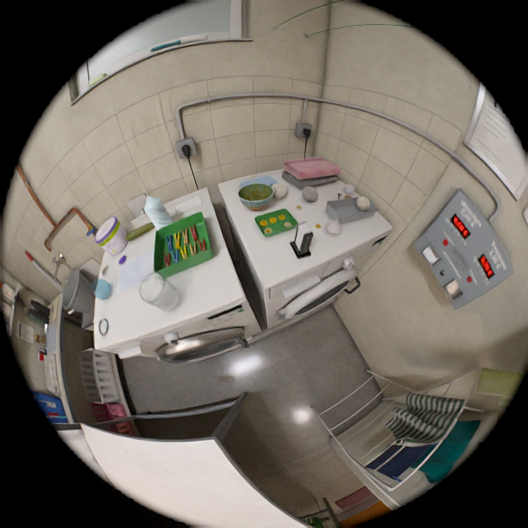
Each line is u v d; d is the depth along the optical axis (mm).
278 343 1175
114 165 345
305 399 911
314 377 1014
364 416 755
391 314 701
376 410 741
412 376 544
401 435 194
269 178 618
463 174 169
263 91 406
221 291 367
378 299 783
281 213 511
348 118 460
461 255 227
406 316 595
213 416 790
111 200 448
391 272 644
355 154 556
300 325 1258
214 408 700
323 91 448
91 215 405
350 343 1156
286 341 1184
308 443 662
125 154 348
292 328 1244
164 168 520
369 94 288
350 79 292
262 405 884
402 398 607
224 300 355
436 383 352
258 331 998
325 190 621
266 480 393
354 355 1094
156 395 799
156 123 333
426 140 231
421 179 333
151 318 314
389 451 210
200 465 171
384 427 484
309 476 409
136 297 340
